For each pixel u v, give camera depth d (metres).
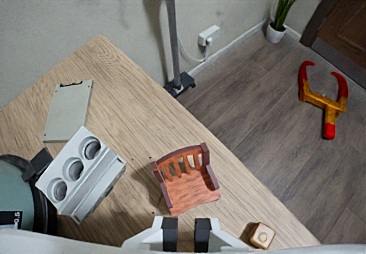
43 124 0.280
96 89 0.298
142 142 0.261
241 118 1.240
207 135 0.261
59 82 0.309
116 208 0.231
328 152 1.126
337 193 1.026
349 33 1.142
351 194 1.017
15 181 0.192
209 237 0.108
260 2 1.261
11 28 0.440
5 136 0.276
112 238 0.217
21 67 0.523
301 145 1.155
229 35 1.324
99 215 0.228
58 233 0.219
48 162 0.213
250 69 1.385
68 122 0.268
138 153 0.256
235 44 1.459
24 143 0.269
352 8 1.056
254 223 0.217
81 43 0.630
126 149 0.259
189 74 1.318
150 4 0.711
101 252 0.071
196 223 0.116
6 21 0.424
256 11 1.322
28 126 0.280
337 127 1.187
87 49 0.335
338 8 1.104
